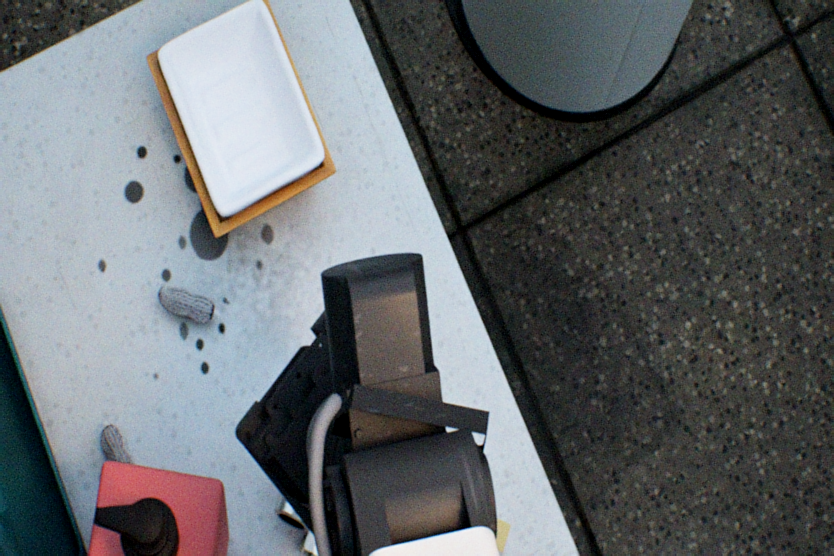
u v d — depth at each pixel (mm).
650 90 2040
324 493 795
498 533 1125
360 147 1190
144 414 1123
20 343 1127
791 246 2010
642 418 1934
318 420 794
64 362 1127
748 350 1969
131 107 1181
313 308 1155
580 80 1939
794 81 2070
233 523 1109
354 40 1212
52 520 1087
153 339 1137
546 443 1916
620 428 1928
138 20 1199
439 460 773
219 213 1117
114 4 2006
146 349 1135
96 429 1117
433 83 2021
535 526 1129
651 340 1961
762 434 1944
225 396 1132
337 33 1212
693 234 2002
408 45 2031
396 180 1186
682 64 2061
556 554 1126
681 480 1919
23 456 1096
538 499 1135
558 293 1964
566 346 1948
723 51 2071
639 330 1962
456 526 763
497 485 1134
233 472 1118
